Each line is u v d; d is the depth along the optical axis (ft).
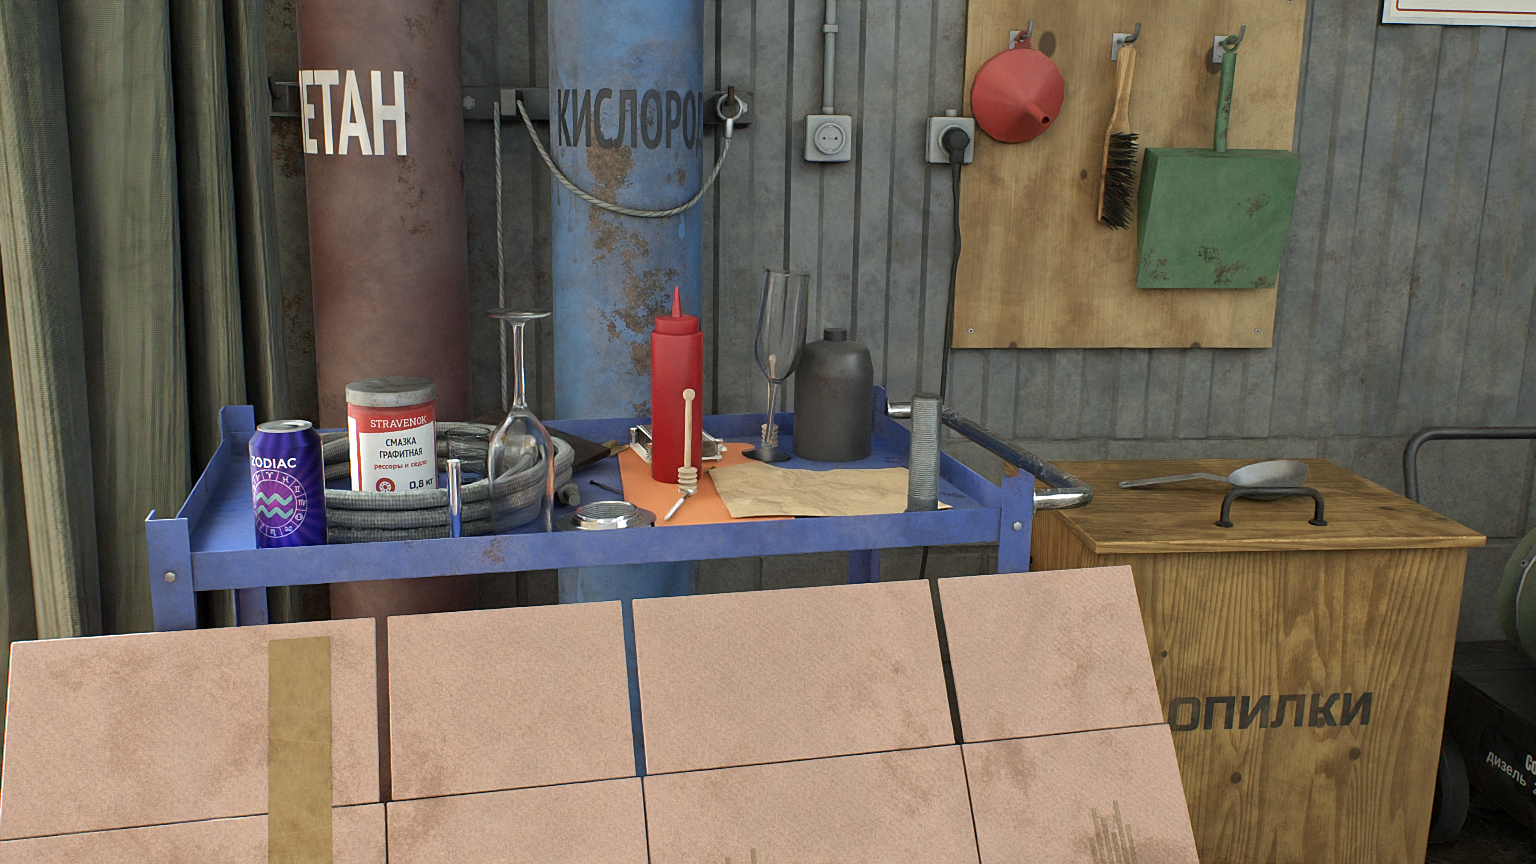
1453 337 7.731
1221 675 5.778
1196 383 7.628
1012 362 7.485
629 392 6.267
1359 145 7.420
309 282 6.949
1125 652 4.202
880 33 7.014
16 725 3.465
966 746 3.983
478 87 6.769
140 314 5.802
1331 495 6.305
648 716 3.818
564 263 6.249
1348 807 5.991
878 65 7.049
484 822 3.622
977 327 7.369
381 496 3.983
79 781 3.451
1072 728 4.077
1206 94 7.217
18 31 5.231
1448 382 7.790
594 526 4.068
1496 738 6.770
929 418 4.162
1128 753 4.084
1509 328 7.755
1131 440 7.680
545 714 3.759
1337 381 7.733
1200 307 7.479
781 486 4.702
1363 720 5.898
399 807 3.590
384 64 5.840
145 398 5.891
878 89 7.076
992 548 7.737
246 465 4.925
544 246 7.100
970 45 7.028
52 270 5.454
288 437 3.741
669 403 4.660
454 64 6.101
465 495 4.052
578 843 3.655
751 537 4.008
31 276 5.409
